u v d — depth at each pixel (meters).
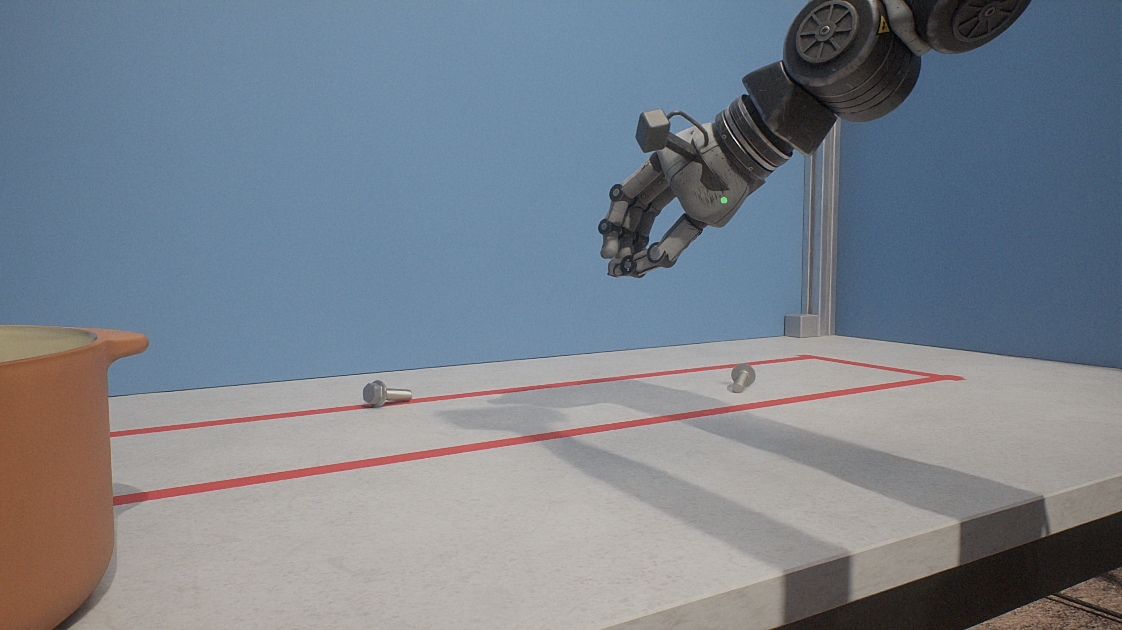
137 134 0.899
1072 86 1.100
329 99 1.001
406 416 0.800
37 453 0.333
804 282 1.439
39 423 0.333
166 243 0.922
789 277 1.428
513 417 0.794
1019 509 0.537
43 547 0.337
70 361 0.351
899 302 1.332
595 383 0.976
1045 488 0.567
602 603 0.391
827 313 1.433
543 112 1.154
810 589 0.439
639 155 1.245
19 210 0.849
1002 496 0.550
